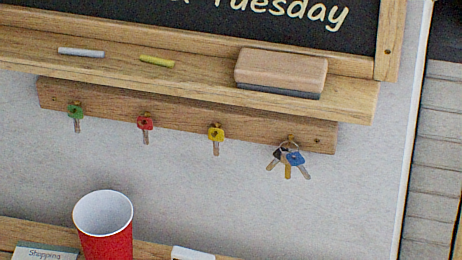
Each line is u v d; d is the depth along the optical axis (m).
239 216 1.659
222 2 1.365
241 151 1.559
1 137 1.663
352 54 1.373
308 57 1.366
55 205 1.747
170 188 1.652
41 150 1.662
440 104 2.103
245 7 1.362
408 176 2.271
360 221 1.603
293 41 1.382
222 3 1.366
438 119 2.133
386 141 1.479
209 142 1.562
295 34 1.373
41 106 1.563
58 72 1.412
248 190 1.613
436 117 2.130
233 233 1.690
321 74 1.344
